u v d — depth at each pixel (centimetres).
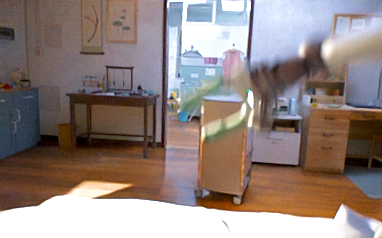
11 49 406.4
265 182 315.3
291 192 292.1
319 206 263.9
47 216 94.0
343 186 313.1
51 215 94.7
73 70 434.1
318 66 43.6
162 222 91.6
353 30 39.1
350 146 403.6
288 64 45.1
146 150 383.4
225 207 254.4
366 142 400.3
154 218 93.5
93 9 416.7
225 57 626.8
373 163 398.6
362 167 378.2
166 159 380.5
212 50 665.6
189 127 595.3
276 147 367.7
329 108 337.5
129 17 411.6
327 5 380.3
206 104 256.1
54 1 421.9
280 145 366.7
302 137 373.4
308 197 282.1
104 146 432.5
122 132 439.7
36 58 438.1
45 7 424.8
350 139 402.2
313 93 389.9
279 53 396.2
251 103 48.7
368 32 35.2
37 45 433.5
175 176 322.0
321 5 381.2
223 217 99.3
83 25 421.8
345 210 95.2
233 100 252.9
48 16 426.3
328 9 380.9
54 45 431.7
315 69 44.2
